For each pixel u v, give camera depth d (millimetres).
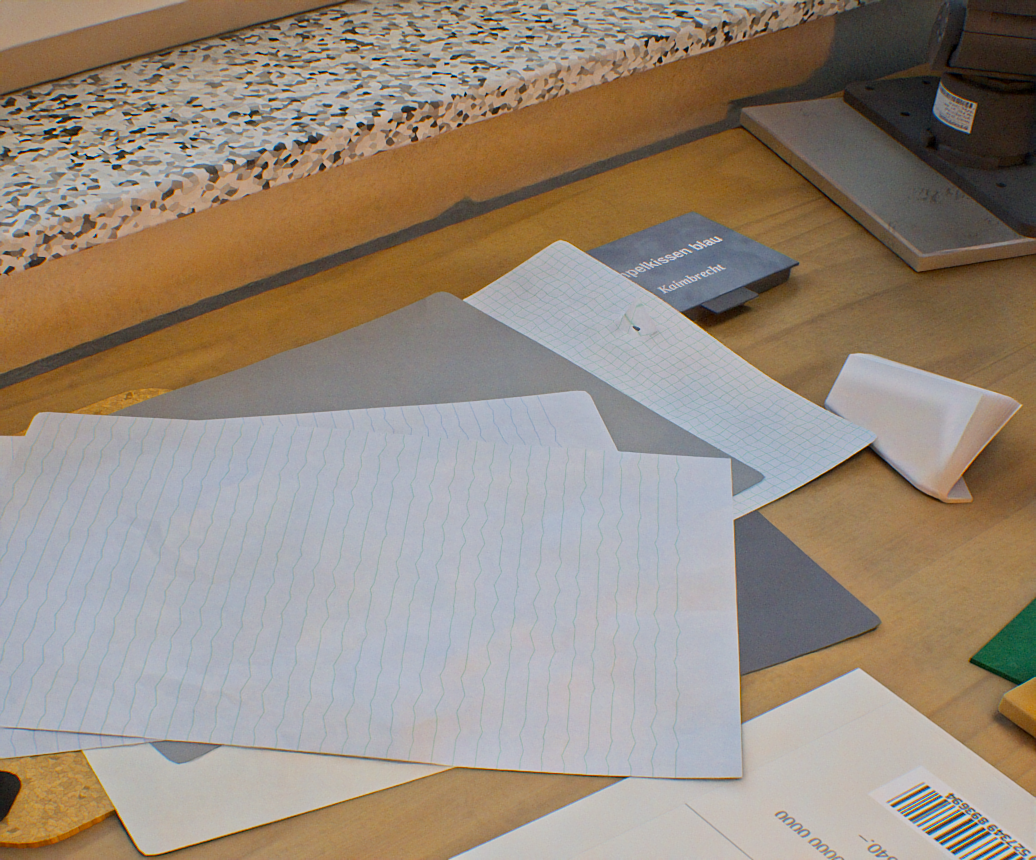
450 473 763
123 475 749
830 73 1115
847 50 1111
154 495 739
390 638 675
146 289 852
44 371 843
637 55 922
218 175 786
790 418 807
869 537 747
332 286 891
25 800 603
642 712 657
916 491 774
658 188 988
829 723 655
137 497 737
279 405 802
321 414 796
